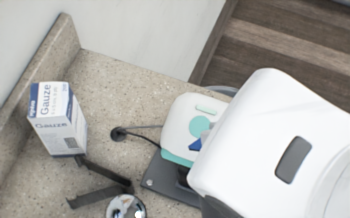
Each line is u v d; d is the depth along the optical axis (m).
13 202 0.808
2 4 0.702
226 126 0.237
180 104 0.641
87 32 0.983
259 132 0.235
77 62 0.920
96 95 0.888
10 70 0.778
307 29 2.031
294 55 1.979
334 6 2.077
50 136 0.771
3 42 0.736
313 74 1.937
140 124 0.858
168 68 1.564
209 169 0.231
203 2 1.690
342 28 2.026
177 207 0.791
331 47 1.987
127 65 0.911
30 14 0.778
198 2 1.634
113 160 0.832
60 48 0.861
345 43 1.993
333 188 0.225
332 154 0.239
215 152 0.233
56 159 0.838
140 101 0.878
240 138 0.234
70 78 0.906
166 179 0.807
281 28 2.039
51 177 0.824
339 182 0.224
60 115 0.722
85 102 0.883
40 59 0.818
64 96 0.733
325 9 2.072
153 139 0.845
